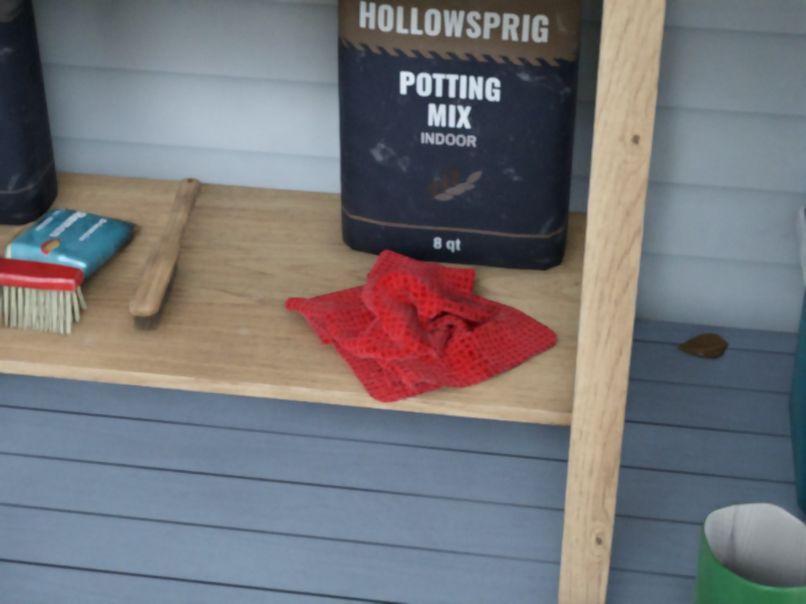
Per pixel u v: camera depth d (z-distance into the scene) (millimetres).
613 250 1341
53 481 1743
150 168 2012
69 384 1895
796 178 1876
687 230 1939
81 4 1901
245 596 1592
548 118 1595
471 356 1544
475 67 1578
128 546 1654
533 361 1560
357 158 1663
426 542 1660
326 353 1571
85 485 1737
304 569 1625
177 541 1661
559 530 1677
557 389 1521
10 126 1708
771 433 1819
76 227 1720
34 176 1761
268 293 1663
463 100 1598
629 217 1321
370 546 1655
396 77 1595
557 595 1594
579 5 1559
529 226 1666
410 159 1643
